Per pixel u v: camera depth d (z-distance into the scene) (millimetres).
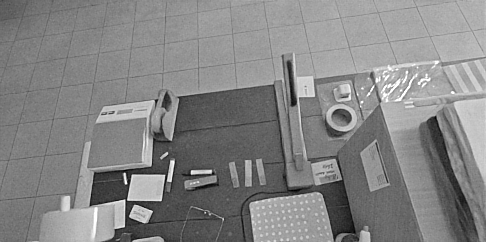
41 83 2211
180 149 1062
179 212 967
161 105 1096
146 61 2170
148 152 1028
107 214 383
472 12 1985
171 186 1008
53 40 2391
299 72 1960
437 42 1921
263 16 2209
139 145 1009
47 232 343
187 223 949
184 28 2261
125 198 1011
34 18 2536
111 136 1039
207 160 1031
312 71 1950
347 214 899
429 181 511
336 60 1962
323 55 1992
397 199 556
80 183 1108
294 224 875
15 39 2454
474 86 1017
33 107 2124
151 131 1079
